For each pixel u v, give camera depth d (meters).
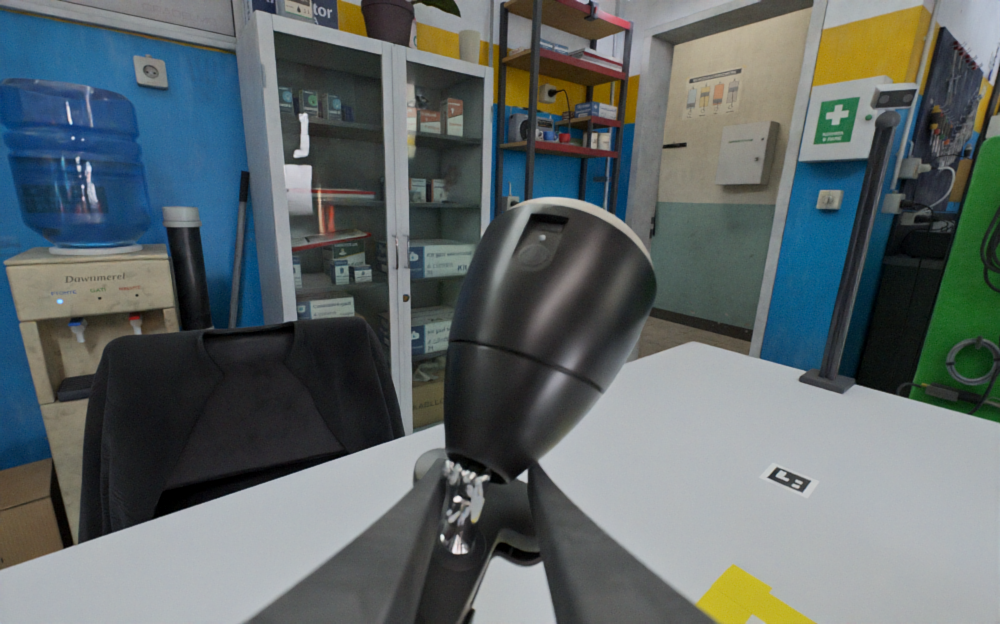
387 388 1.025
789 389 0.690
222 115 1.603
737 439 0.537
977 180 1.280
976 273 1.305
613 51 2.580
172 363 0.803
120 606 0.299
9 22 1.264
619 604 0.071
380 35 1.547
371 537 0.095
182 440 0.815
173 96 1.511
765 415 0.601
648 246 2.967
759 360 0.818
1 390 1.419
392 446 0.500
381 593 0.074
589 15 2.143
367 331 0.959
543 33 2.343
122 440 0.753
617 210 2.866
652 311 4.520
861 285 1.964
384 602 0.072
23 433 1.472
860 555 0.361
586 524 0.103
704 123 3.863
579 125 2.494
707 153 3.874
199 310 1.334
